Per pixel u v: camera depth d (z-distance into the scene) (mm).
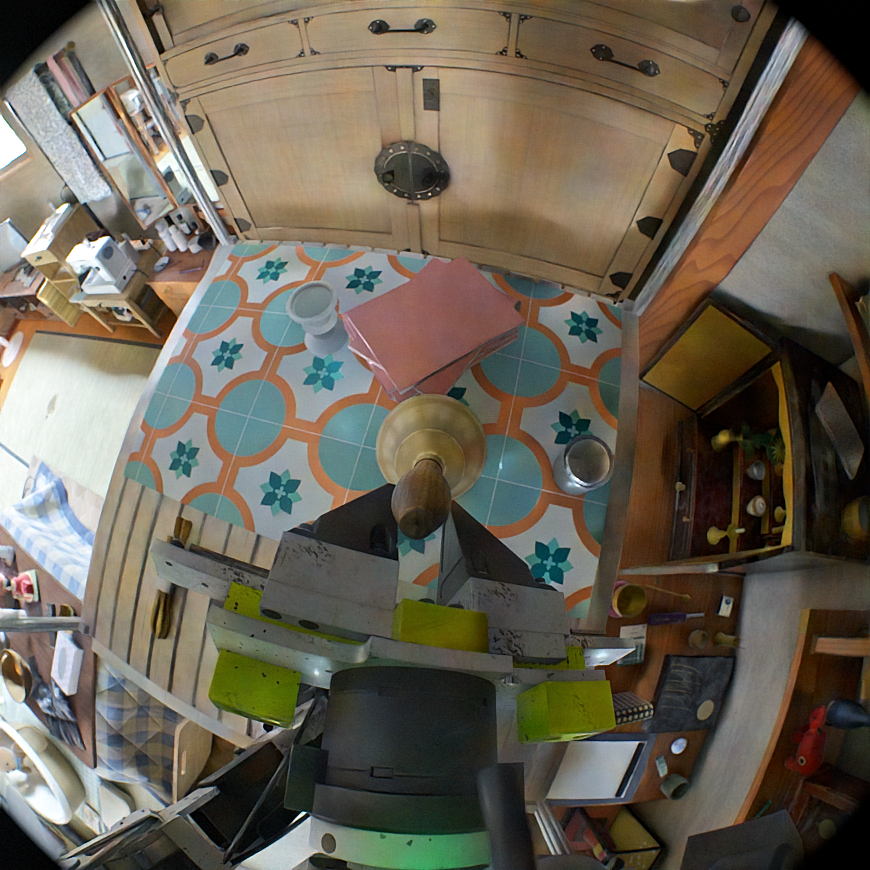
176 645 504
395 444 266
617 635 898
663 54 275
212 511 564
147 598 519
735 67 233
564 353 636
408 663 99
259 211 823
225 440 599
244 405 617
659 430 1068
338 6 302
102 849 74
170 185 1076
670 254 498
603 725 102
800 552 449
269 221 858
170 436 604
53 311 1634
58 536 1250
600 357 634
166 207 1170
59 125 645
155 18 255
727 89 275
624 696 810
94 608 506
